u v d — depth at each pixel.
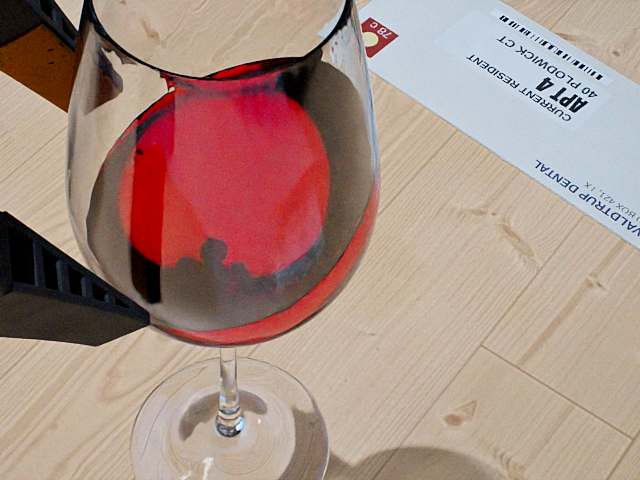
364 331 0.701
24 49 0.356
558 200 0.758
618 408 0.676
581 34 0.841
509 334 0.702
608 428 0.669
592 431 0.667
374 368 0.687
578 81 0.812
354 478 0.649
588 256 0.734
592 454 0.659
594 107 0.799
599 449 0.661
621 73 0.821
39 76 0.367
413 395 0.678
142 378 0.681
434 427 0.667
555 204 0.756
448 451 0.659
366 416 0.670
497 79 0.812
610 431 0.668
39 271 0.298
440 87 0.807
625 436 0.666
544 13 0.852
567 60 0.823
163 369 0.684
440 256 0.732
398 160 0.774
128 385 0.678
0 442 0.656
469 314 0.709
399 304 0.712
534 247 0.737
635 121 0.793
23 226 0.297
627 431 0.668
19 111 0.791
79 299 0.311
